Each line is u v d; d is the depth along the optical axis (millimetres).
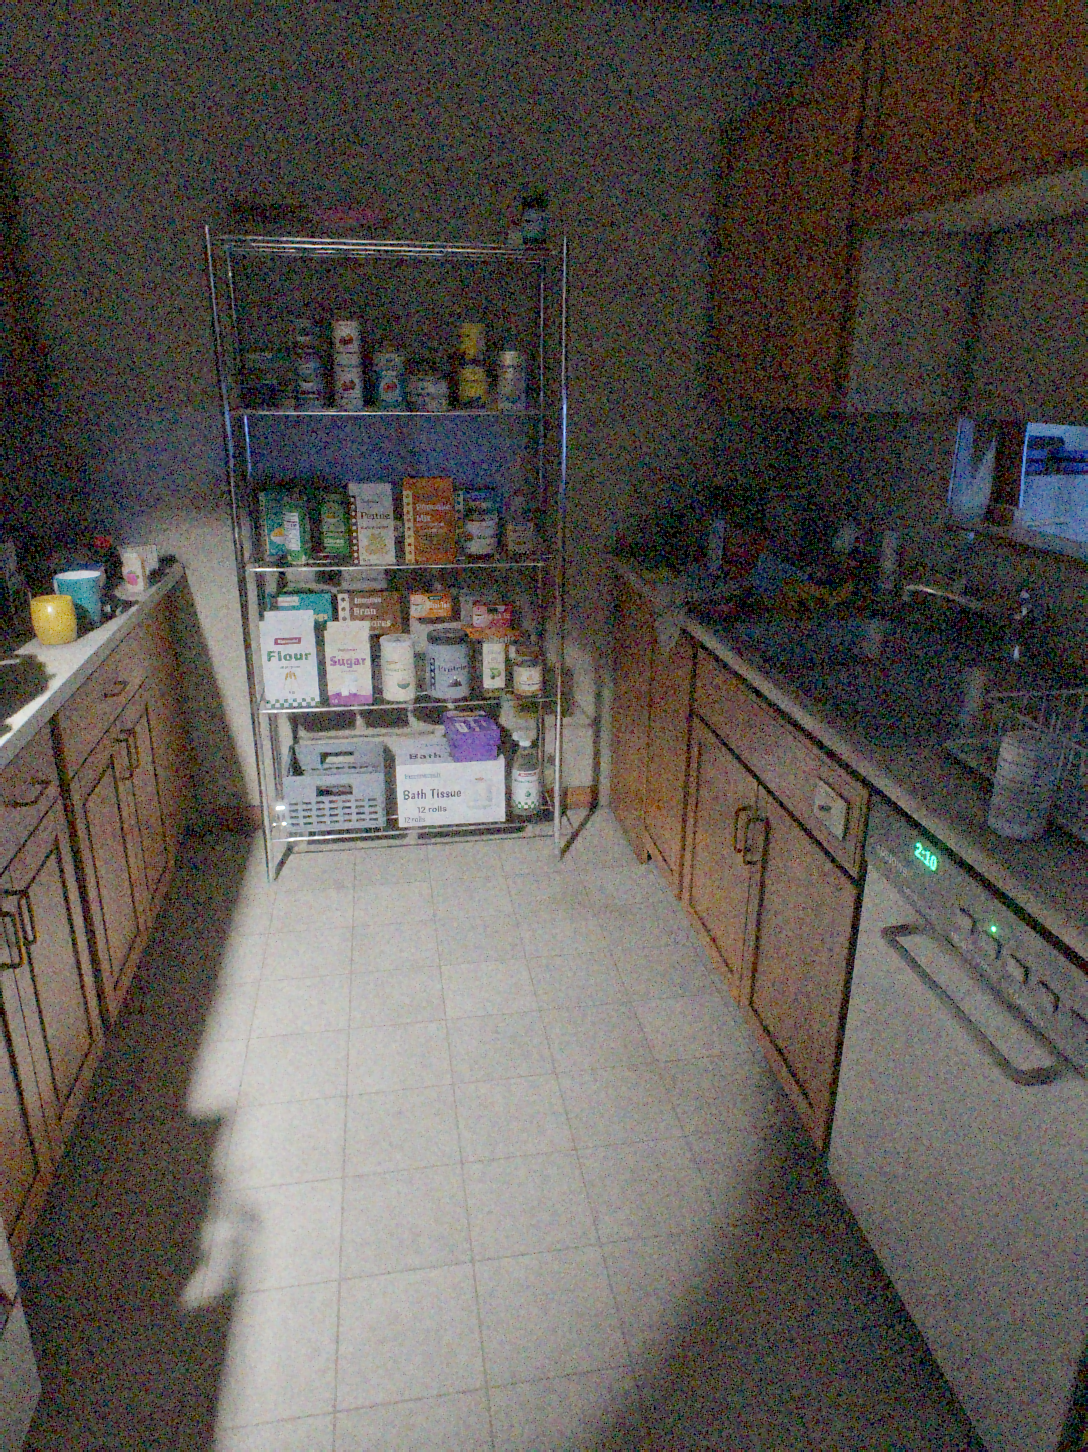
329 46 2605
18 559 2518
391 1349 1557
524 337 2933
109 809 2195
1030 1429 1208
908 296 2184
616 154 2808
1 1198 1519
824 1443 1425
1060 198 1735
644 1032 2309
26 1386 1362
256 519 2958
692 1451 1413
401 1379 1510
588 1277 1683
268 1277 1678
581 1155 1945
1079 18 1419
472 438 3006
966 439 2308
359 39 2611
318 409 2583
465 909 2829
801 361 2396
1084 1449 1114
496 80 2696
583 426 3049
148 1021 2332
